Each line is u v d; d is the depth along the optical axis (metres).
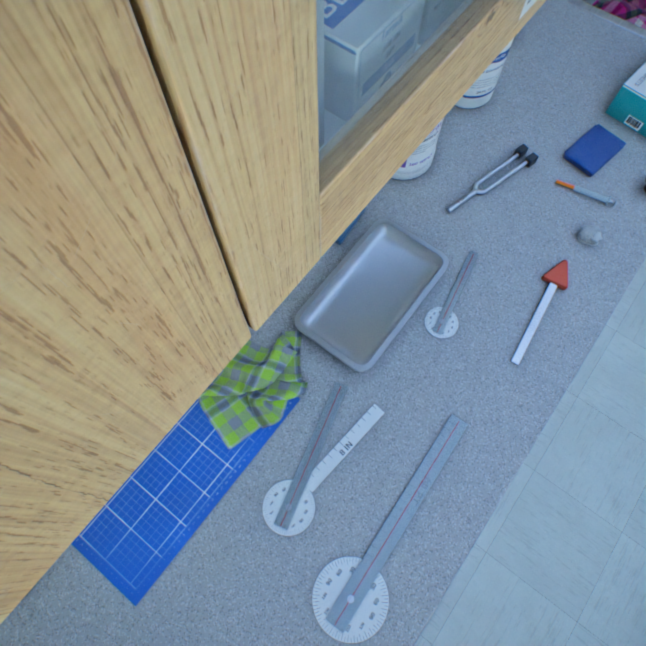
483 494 0.739
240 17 0.133
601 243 0.898
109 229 0.139
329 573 0.698
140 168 0.135
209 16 0.124
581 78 1.048
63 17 0.095
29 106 0.100
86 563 0.705
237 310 0.243
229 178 0.172
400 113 0.270
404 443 0.767
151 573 0.698
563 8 1.127
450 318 0.841
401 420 0.780
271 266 0.246
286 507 0.727
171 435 0.769
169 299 0.186
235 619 0.679
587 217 0.919
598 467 1.637
